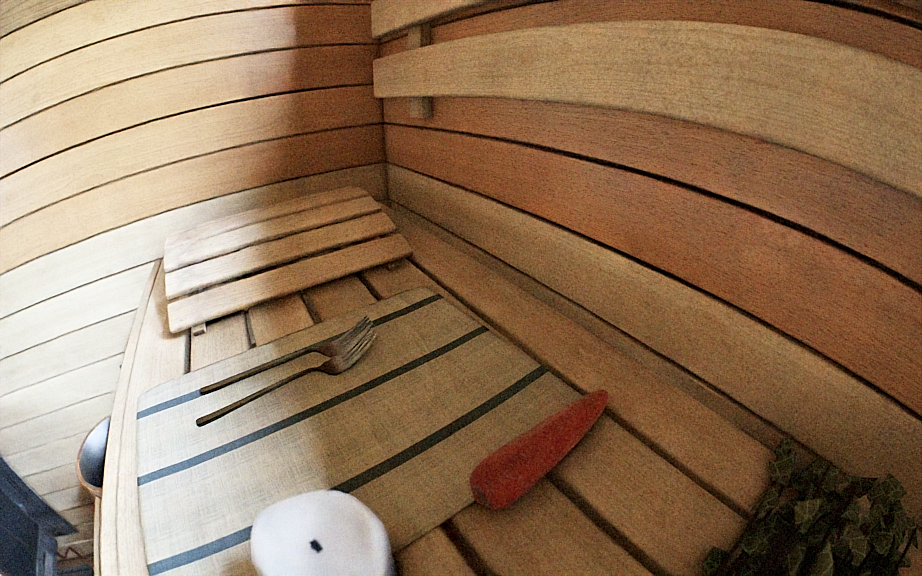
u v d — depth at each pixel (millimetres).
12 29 220
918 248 122
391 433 290
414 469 260
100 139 455
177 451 247
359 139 787
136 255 585
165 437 257
